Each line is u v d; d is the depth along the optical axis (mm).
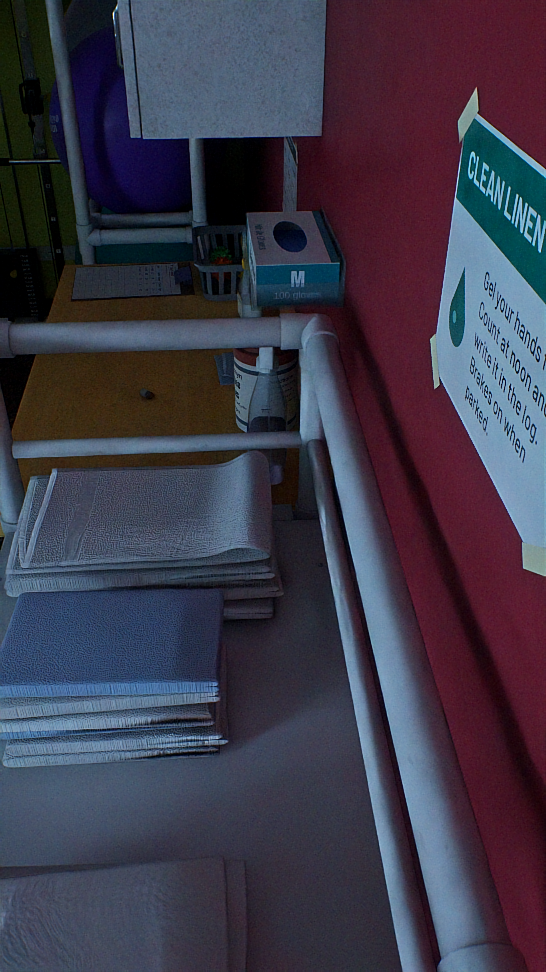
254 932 781
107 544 1042
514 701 591
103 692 869
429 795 532
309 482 1262
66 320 1990
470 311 641
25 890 741
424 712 583
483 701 662
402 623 654
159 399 1685
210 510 1093
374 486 810
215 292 2117
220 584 1055
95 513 1090
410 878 678
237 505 1071
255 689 1017
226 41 1272
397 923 653
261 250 1244
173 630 921
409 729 575
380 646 645
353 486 806
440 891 486
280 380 1502
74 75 2294
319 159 1416
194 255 2056
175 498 1119
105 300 2087
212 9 1244
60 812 882
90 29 2774
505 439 578
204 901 734
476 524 657
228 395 1699
